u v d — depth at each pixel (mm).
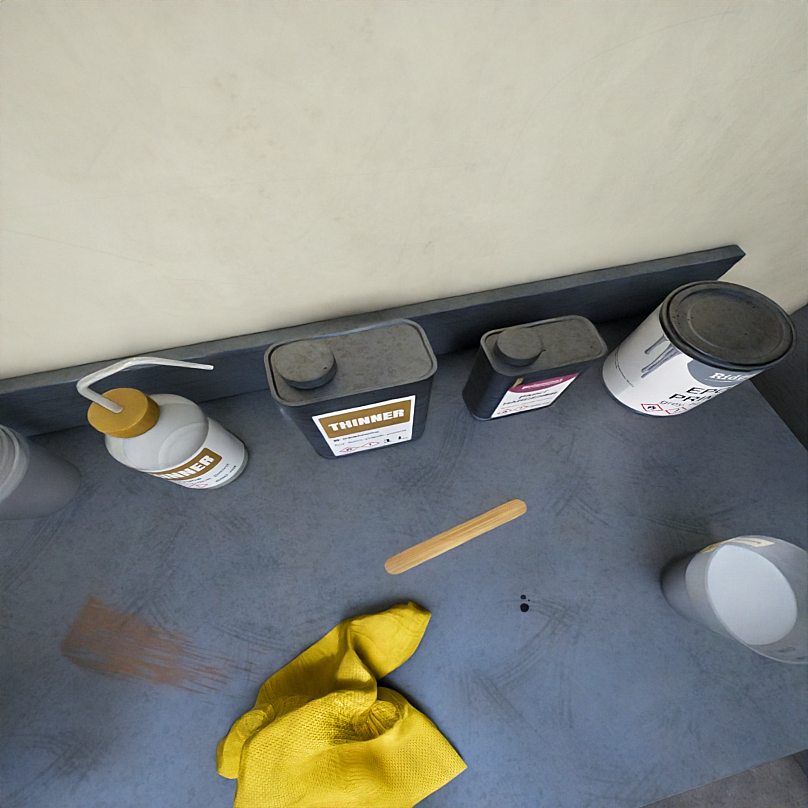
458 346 503
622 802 326
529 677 363
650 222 396
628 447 460
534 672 365
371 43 207
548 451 457
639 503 432
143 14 177
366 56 212
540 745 342
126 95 203
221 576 397
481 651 371
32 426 439
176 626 378
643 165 326
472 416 474
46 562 401
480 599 390
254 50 198
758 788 1003
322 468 446
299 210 289
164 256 298
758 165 357
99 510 423
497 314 453
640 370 427
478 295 430
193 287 333
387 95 232
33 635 373
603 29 226
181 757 336
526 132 274
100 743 340
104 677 360
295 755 289
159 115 214
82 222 259
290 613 383
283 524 419
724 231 440
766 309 388
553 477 444
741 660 370
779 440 466
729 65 264
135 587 392
